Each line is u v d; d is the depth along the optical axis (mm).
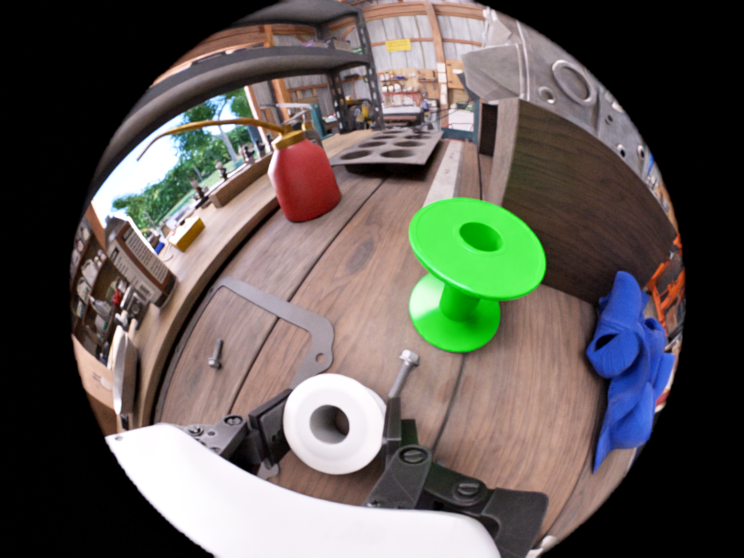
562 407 76
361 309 148
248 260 209
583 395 73
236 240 228
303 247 202
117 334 185
